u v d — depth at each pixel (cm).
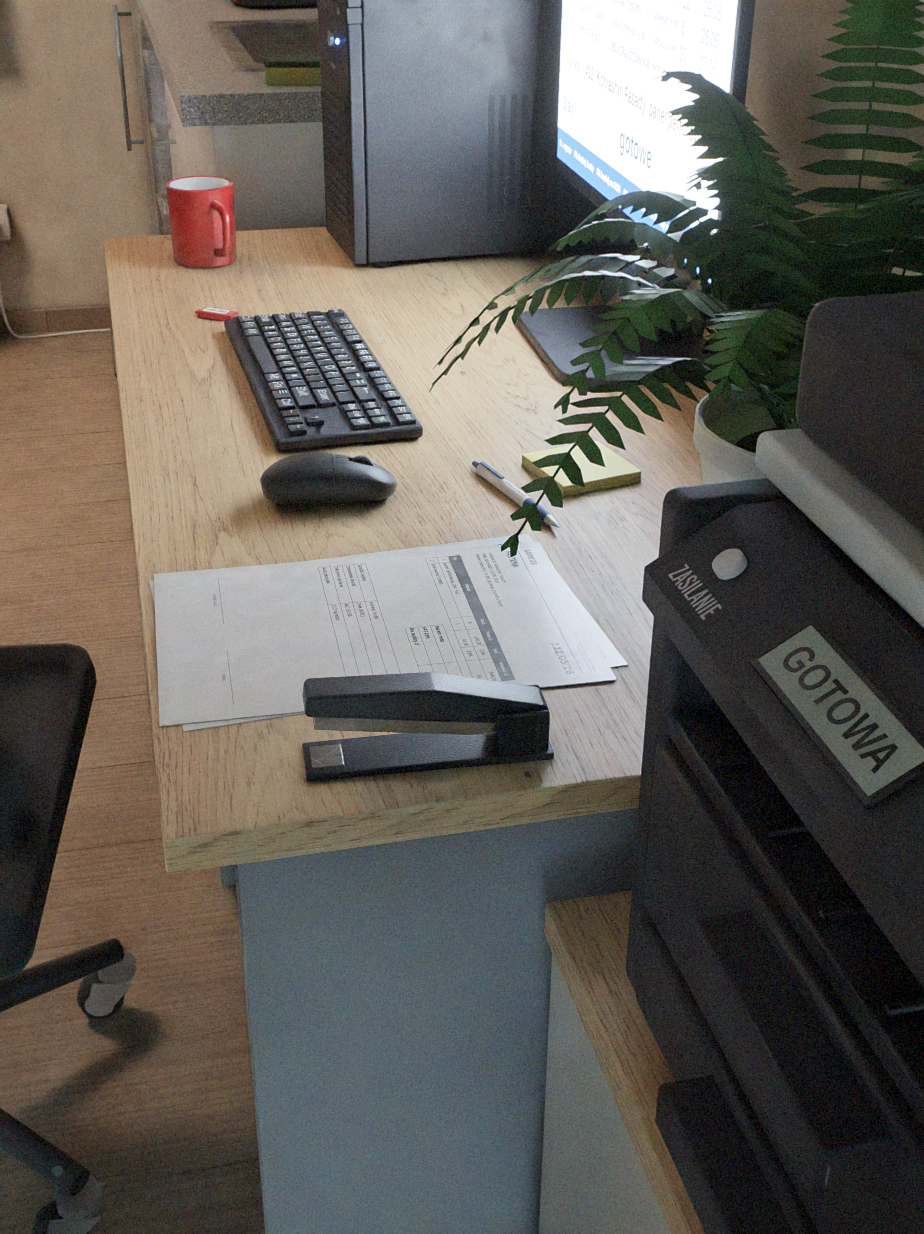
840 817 48.6
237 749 89.9
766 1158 61.7
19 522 291.9
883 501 59.3
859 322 59.7
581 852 92.2
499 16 171.7
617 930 84.6
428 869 90.0
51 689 147.7
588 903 86.7
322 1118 98.1
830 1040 53.7
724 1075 65.6
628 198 95.6
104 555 279.4
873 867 46.4
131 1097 163.0
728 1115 64.5
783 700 53.7
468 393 144.2
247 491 123.4
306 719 92.9
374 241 180.1
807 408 63.4
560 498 80.7
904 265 83.8
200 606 105.4
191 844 82.6
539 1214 107.9
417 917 91.6
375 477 119.6
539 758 88.9
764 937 58.6
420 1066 97.9
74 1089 163.9
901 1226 49.9
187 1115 160.8
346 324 157.3
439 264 184.1
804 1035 53.9
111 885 194.7
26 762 136.5
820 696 52.7
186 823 83.4
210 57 225.2
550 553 113.6
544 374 149.1
